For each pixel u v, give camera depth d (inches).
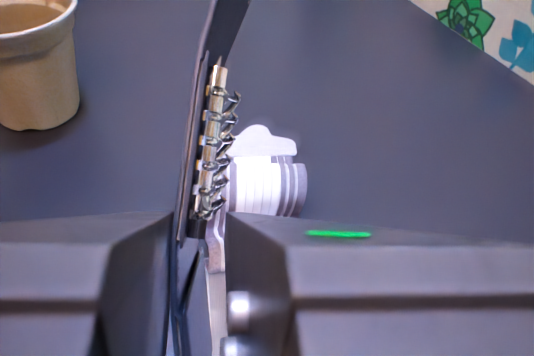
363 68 16.86
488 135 14.67
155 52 16.53
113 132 13.40
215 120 4.13
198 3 19.41
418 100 15.71
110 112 14.02
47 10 13.09
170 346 9.15
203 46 3.96
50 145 12.83
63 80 12.55
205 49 4.06
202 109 4.11
